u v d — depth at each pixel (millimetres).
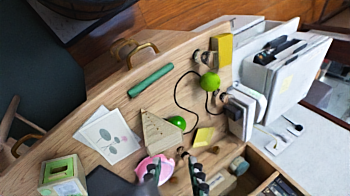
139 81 295
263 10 973
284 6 1029
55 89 688
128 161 446
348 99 2134
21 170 268
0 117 615
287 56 491
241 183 719
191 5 741
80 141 303
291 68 478
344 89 2101
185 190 578
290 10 1086
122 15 627
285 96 610
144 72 286
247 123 473
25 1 366
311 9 1189
